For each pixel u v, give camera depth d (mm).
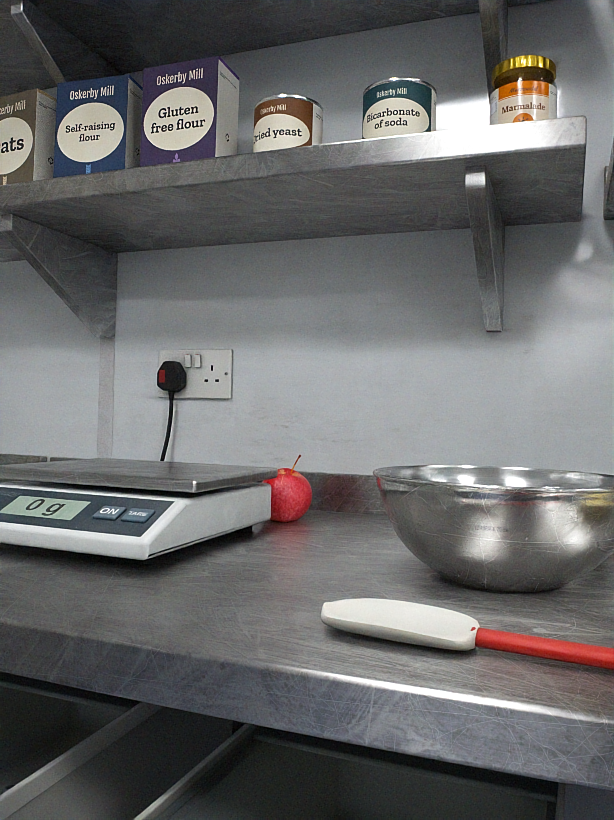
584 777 354
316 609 542
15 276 1383
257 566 692
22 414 1372
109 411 1295
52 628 478
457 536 572
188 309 1241
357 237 1131
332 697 404
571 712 359
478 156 772
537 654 429
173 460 1248
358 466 1126
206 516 749
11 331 1385
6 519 714
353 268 1133
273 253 1183
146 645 450
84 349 1320
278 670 416
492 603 572
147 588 592
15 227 1050
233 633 477
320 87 1157
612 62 995
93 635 466
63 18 1107
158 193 934
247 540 835
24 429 1370
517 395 1039
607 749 351
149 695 448
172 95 1041
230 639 463
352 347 1132
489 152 766
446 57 1082
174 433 1248
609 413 993
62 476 776
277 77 1185
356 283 1131
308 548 795
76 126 1102
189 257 1241
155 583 610
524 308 1037
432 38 1090
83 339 1321
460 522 566
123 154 1080
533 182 849
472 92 1067
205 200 961
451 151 780
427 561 624
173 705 442
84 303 1208
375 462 1116
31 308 1367
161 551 666
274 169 857
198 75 1027
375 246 1120
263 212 1012
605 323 997
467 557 578
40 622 486
